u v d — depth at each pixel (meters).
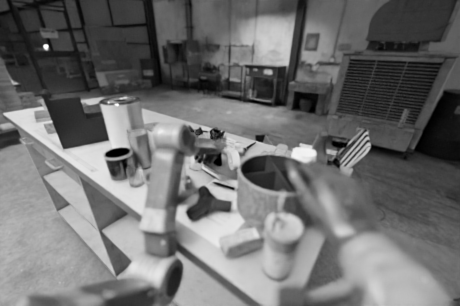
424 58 2.363
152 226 0.412
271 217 0.386
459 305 0.836
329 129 3.125
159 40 7.171
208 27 5.864
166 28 6.788
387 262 0.195
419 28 2.434
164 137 0.446
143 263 0.423
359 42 4.042
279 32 4.821
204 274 0.868
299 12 4.315
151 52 7.585
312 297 0.187
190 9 5.995
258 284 0.399
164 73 7.633
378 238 0.221
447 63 2.273
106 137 0.965
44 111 1.307
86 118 0.890
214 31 5.799
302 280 0.407
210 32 5.885
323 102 4.337
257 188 0.441
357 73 2.808
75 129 0.884
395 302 0.177
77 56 5.882
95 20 8.965
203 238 0.491
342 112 3.081
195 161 0.730
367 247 0.215
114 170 0.660
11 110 2.328
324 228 0.261
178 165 0.454
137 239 1.018
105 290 0.316
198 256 0.450
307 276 0.415
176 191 0.453
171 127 0.450
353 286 0.199
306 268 0.429
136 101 0.718
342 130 3.008
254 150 0.908
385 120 2.786
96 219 1.028
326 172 0.304
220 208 0.544
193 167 0.744
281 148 0.829
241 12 5.167
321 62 4.509
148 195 0.433
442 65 2.305
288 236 0.348
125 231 1.060
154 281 0.396
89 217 1.196
